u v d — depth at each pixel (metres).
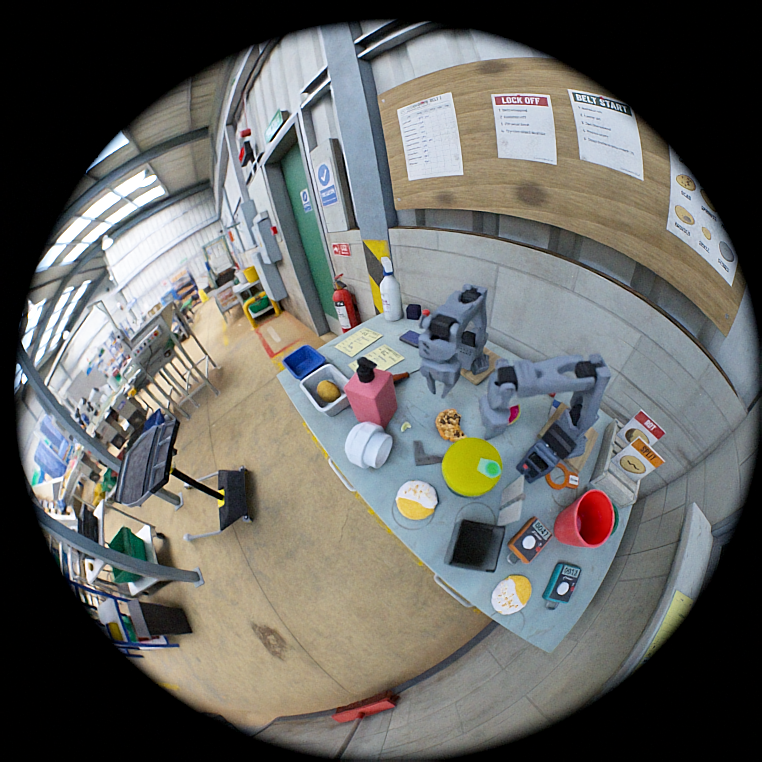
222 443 1.567
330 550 0.985
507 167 0.259
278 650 0.478
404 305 0.904
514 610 0.193
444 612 0.679
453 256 0.593
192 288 6.318
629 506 0.237
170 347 1.447
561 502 0.315
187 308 4.576
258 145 0.799
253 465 1.401
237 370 2.287
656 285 0.179
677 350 0.163
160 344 1.333
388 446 0.447
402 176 0.470
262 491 1.256
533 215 0.313
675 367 0.180
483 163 0.289
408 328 0.774
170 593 0.530
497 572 0.262
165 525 0.975
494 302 0.590
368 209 0.686
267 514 1.142
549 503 0.323
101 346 5.066
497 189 0.326
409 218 0.660
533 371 0.257
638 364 0.286
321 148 0.541
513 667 0.184
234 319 3.608
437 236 0.581
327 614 0.709
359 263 0.995
